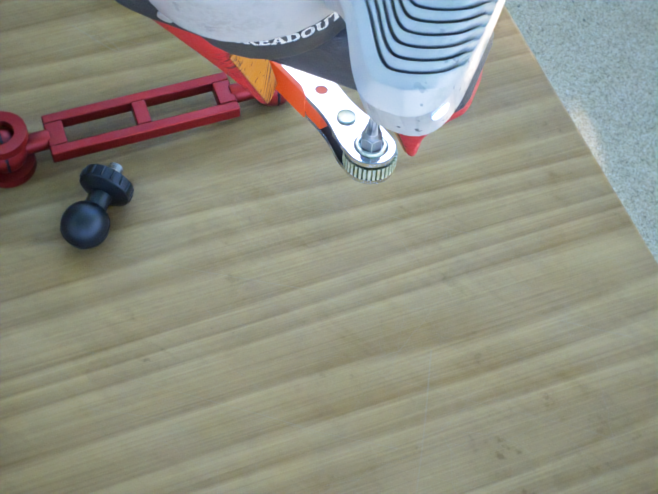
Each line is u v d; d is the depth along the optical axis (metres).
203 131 0.670
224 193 0.647
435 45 0.294
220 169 0.656
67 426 0.570
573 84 1.755
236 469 0.561
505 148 0.671
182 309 0.607
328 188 0.652
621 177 1.664
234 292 0.614
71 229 0.606
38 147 0.640
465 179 0.658
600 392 0.589
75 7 0.718
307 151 0.665
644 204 1.640
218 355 0.594
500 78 0.699
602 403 0.586
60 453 0.562
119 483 0.555
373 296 0.615
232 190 0.649
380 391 0.586
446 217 0.644
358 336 0.602
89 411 0.575
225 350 0.595
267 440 0.570
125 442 0.567
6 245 0.625
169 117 0.653
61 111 0.651
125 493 0.553
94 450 0.564
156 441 0.567
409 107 0.294
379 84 0.294
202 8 0.306
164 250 0.626
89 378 0.584
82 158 0.657
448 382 0.590
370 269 0.624
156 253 0.625
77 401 0.577
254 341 0.598
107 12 0.717
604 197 0.655
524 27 1.813
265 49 0.344
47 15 0.714
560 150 0.671
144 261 0.622
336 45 0.353
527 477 0.564
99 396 0.579
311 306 0.611
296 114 0.679
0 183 0.641
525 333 0.606
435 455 0.568
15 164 0.634
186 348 0.595
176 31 0.426
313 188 0.651
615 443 0.575
